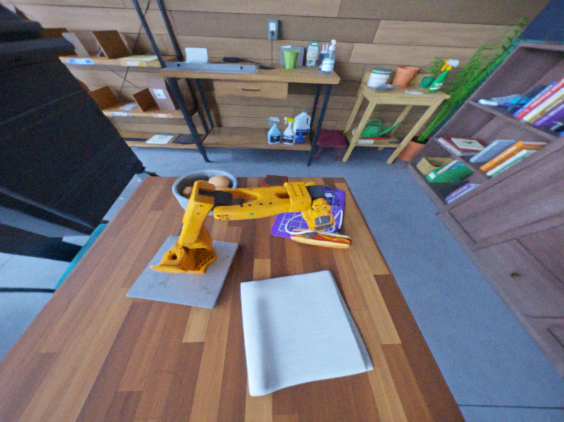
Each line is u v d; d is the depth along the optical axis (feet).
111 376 0.887
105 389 0.855
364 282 1.252
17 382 0.863
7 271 3.459
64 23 4.367
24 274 3.430
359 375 0.918
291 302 1.136
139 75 5.306
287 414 0.819
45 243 2.002
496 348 2.851
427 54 4.679
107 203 3.673
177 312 1.089
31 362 0.913
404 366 0.948
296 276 1.257
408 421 0.815
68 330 1.010
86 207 3.214
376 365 0.947
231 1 3.973
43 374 0.884
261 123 6.557
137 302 1.120
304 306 1.122
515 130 4.217
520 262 3.068
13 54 2.136
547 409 2.405
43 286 3.290
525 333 3.006
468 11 3.998
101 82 5.505
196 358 0.944
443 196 4.999
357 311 1.123
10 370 0.891
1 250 1.698
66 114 2.998
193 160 6.365
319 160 6.622
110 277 1.222
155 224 1.546
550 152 2.808
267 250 1.404
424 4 3.927
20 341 0.970
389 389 0.886
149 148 6.852
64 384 0.863
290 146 5.732
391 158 6.395
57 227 2.839
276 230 1.530
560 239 2.654
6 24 2.253
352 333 1.028
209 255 1.251
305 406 0.837
